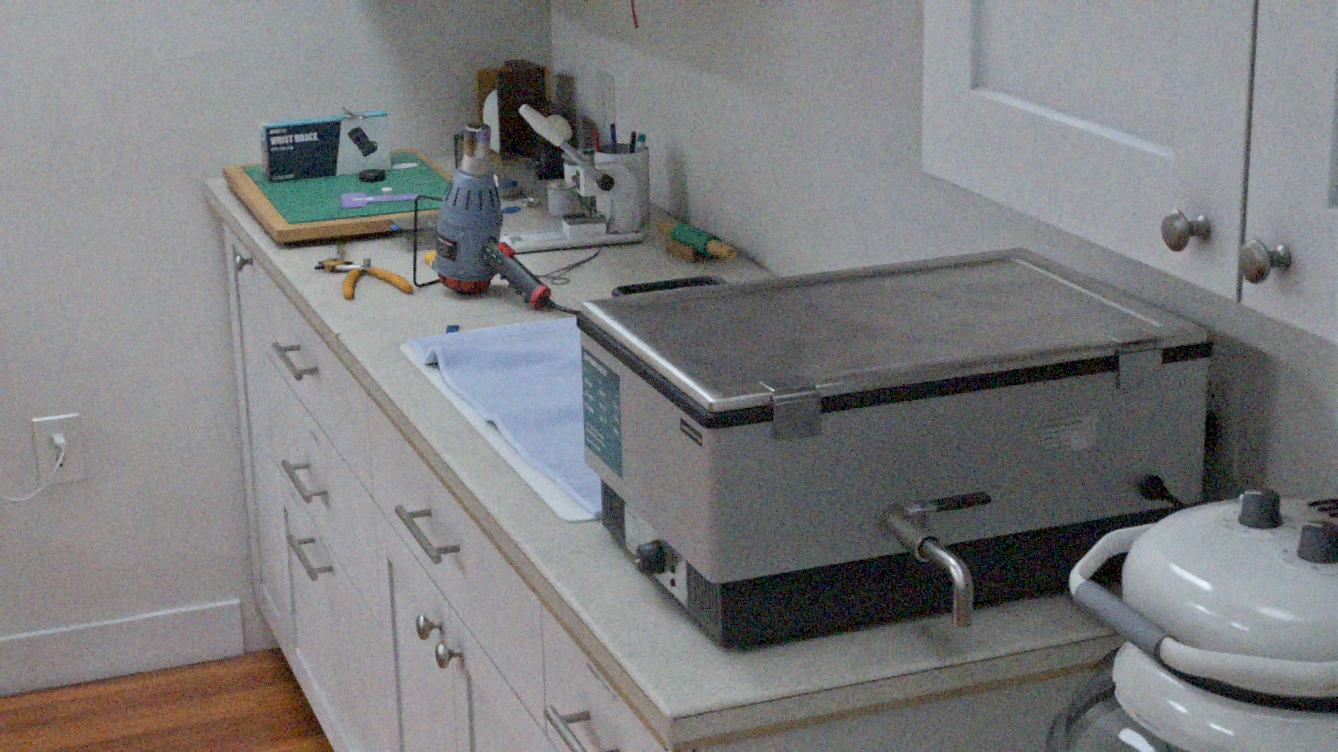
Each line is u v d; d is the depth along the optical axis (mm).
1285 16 1375
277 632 3942
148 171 3881
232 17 3859
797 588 1967
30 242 3843
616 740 2091
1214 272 1482
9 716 3957
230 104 3899
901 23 2739
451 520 2599
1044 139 1670
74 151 3826
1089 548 2069
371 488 3009
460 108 4049
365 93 3979
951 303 2156
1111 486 2043
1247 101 1424
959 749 2045
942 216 2701
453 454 2493
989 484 1995
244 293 3849
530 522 2287
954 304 2152
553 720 2150
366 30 3949
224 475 4083
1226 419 2177
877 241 2883
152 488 4041
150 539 4066
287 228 3401
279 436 3655
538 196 3721
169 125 3872
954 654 1957
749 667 1941
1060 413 2001
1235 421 2163
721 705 1877
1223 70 1443
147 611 4103
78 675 4075
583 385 2196
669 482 1992
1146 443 2044
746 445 1896
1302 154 1376
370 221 3441
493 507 2331
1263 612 1438
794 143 3094
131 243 3905
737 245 3343
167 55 3837
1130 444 2038
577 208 3630
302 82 3934
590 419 2189
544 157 3856
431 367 2797
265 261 3421
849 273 2258
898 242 2825
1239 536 1530
